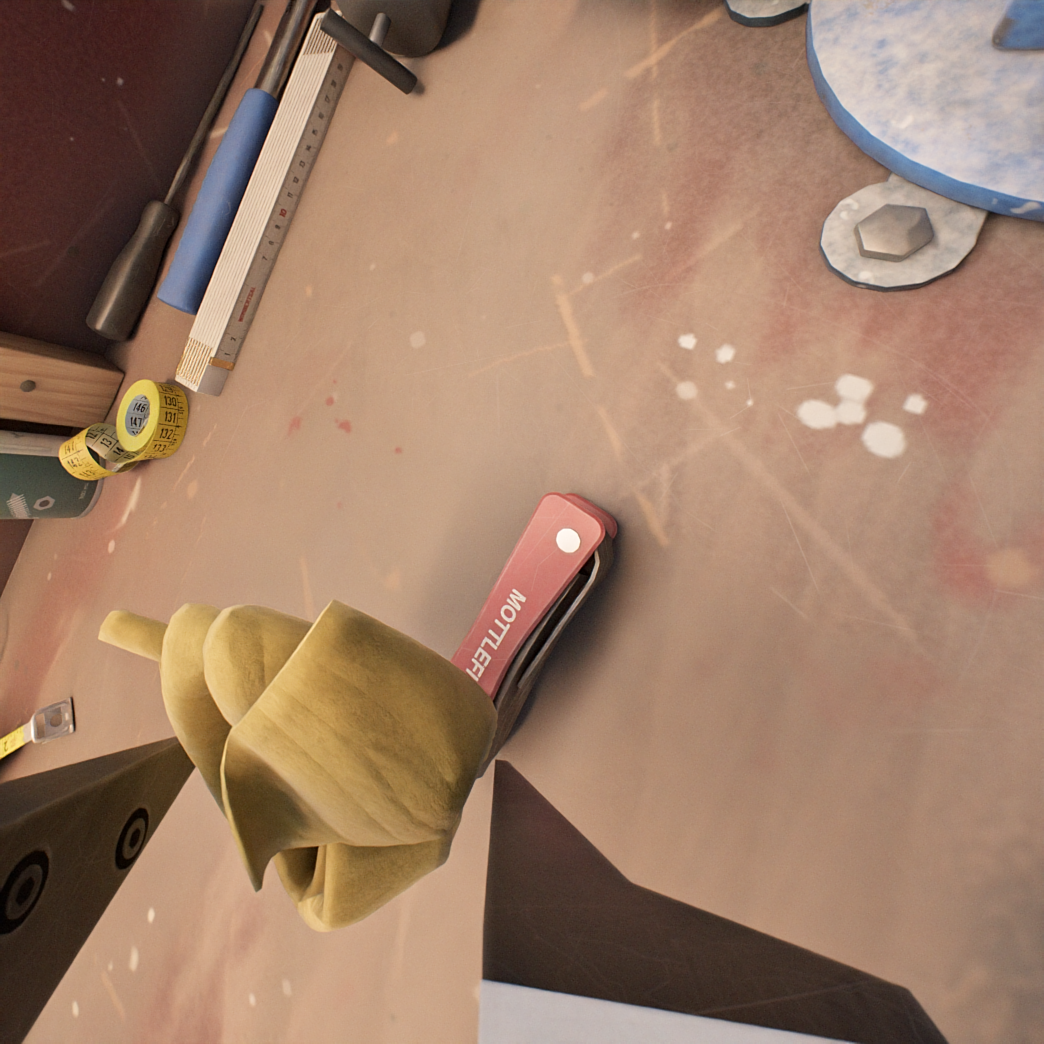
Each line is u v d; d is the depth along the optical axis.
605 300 0.191
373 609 0.216
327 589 0.231
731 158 0.178
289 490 0.255
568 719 0.169
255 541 0.260
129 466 0.320
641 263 0.187
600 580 0.165
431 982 0.174
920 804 0.124
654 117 0.196
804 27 0.174
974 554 0.128
